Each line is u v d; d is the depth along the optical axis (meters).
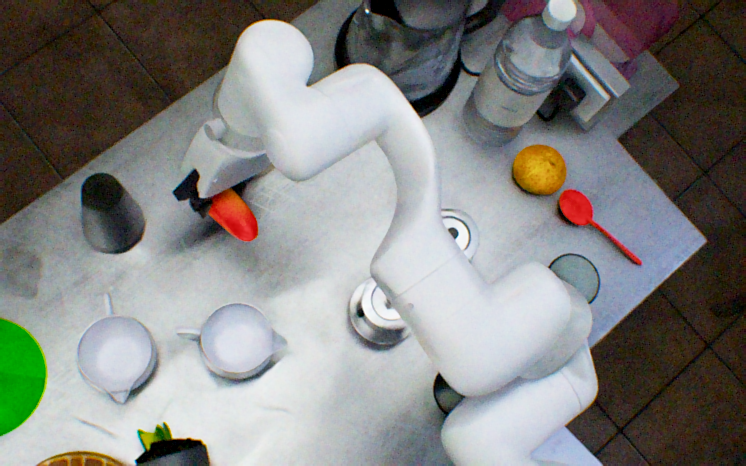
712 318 2.281
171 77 2.249
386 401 1.259
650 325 2.255
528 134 1.388
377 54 1.251
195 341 1.245
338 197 1.323
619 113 1.599
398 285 0.891
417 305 0.887
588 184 1.381
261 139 0.986
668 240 1.375
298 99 0.892
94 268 1.251
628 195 1.385
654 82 1.623
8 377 1.152
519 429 0.952
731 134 2.418
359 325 1.271
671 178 2.363
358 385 1.259
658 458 2.174
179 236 1.278
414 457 1.245
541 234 1.351
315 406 1.245
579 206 1.364
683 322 2.268
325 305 1.281
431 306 0.883
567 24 1.093
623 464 2.159
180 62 2.262
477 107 1.298
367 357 1.271
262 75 0.897
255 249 1.288
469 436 0.945
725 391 2.238
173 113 1.322
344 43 1.360
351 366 1.265
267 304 1.271
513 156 1.376
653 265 1.362
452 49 1.254
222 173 1.041
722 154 2.400
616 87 1.286
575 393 0.973
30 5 2.248
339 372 1.260
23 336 1.206
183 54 2.269
